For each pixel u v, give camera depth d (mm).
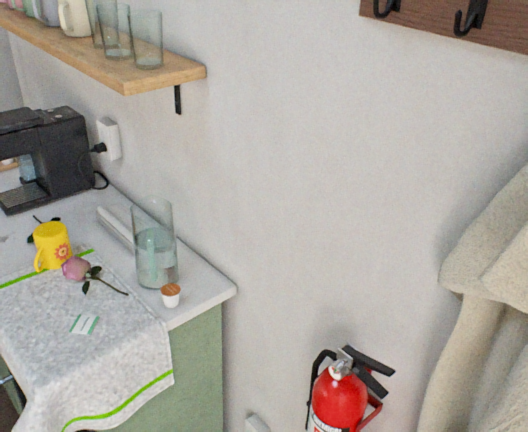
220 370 1480
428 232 814
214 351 1418
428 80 722
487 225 663
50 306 1245
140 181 1575
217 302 1313
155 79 1035
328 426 1014
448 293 826
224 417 1722
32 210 1608
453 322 839
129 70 1059
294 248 1097
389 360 991
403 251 867
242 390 1541
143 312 1237
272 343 1308
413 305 893
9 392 1910
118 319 1215
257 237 1191
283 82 946
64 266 1302
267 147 1047
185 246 1473
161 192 1491
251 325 1359
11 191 1641
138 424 1332
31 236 1471
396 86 765
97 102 1614
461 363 801
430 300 860
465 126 704
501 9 600
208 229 1355
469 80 677
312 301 1114
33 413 1043
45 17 1334
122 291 1298
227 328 1473
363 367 963
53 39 1244
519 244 554
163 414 1387
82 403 1145
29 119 1490
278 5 888
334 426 1008
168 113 1303
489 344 774
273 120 1004
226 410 1688
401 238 861
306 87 906
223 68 1067
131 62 1106
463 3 630
